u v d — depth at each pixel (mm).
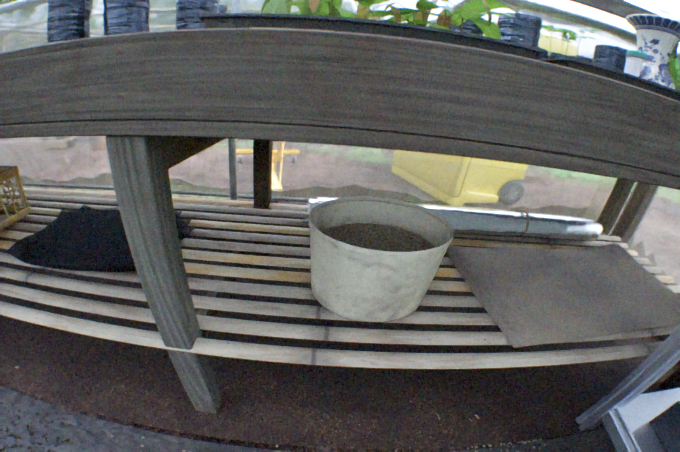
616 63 560
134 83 285
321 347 886
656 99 278
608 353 544
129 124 308
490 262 843
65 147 2789
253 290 682
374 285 557
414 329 982
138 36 260
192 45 268
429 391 761
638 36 559
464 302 696
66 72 274
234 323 580
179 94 293
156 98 295
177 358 531
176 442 563
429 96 294
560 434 619
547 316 639
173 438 571
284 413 675
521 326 614
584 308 658
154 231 385
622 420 514
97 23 4830
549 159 324
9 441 442
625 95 279
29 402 555
